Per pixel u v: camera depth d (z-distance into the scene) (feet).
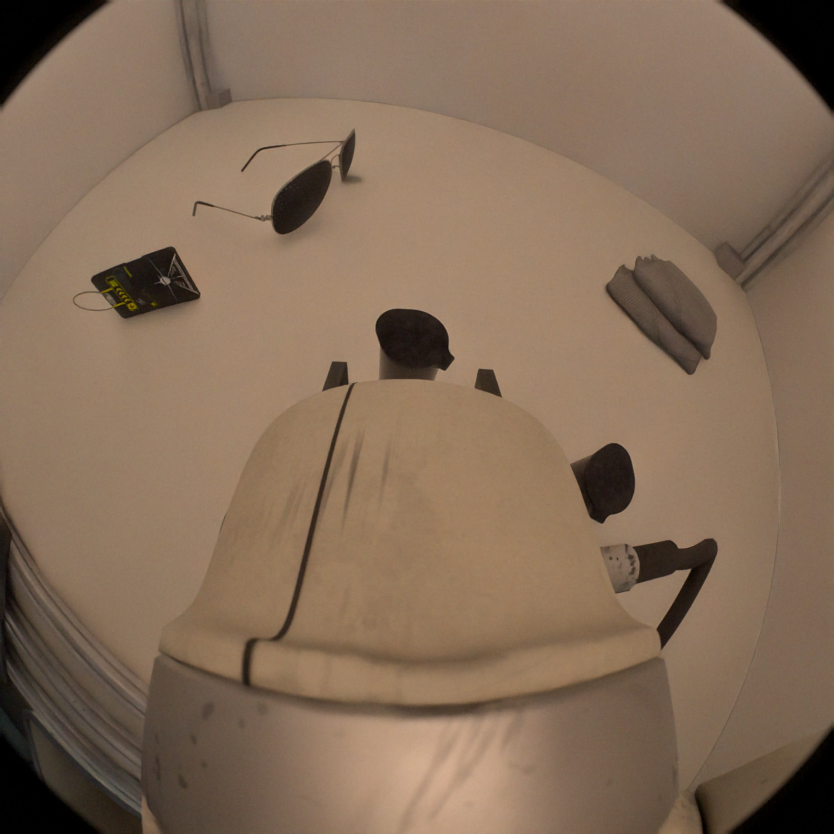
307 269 0.711
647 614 0.528
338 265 0.723
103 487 0.489
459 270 0.755
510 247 0.811
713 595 0.547
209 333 0.632
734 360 0.835
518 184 0.951
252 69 0.967
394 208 0.817
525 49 0.693
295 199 0.636
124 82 0.531
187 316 0.640
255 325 0.648
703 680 0.459
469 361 0.672
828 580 0.313
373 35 0.774
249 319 0.652
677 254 0.993
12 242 0.515
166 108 0.938
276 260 0.714
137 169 0.890
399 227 0.789
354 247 0.748
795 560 0.497
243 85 1.076
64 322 0.596
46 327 0.582
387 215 0.803
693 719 0.412
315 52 0.882
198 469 0.538
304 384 0.617
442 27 0.686
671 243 1.017
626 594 0.542
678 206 1.035
